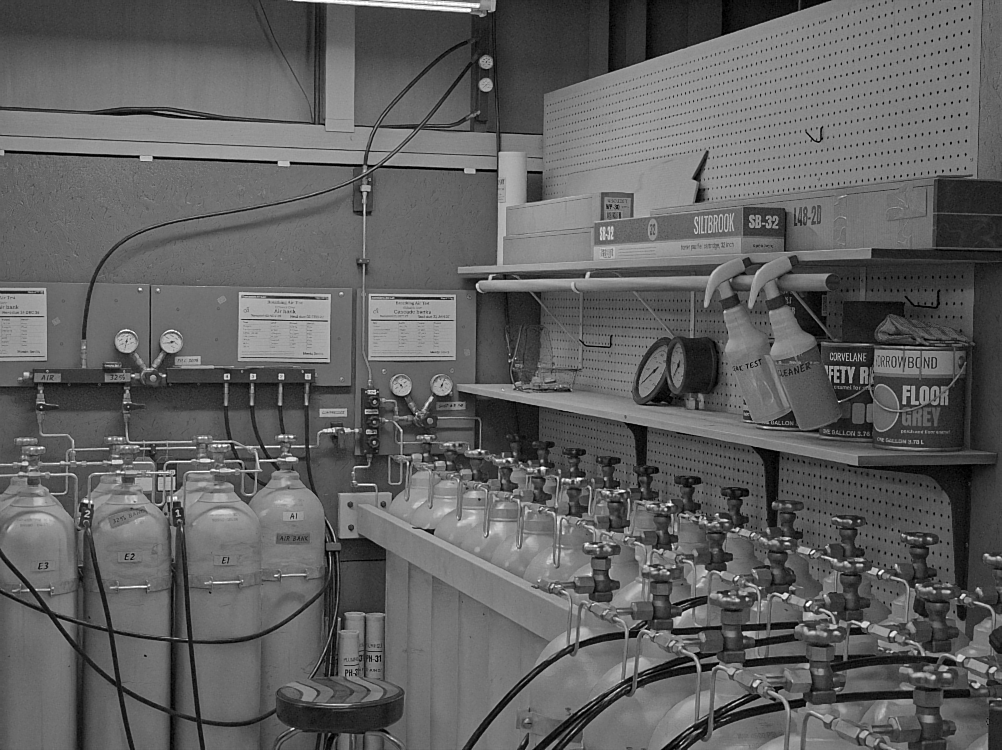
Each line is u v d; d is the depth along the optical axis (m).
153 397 5.213
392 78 5.568
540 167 5.556
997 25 3.188
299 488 5.144
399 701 4.655
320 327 5.337
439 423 5.471
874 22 3.601
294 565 5.081
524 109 5.715
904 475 3.490
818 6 3.828
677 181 4.496
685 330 4.503
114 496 4.715
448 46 5.606
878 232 3.265
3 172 5.051
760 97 4.095
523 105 5.712
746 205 3.793
